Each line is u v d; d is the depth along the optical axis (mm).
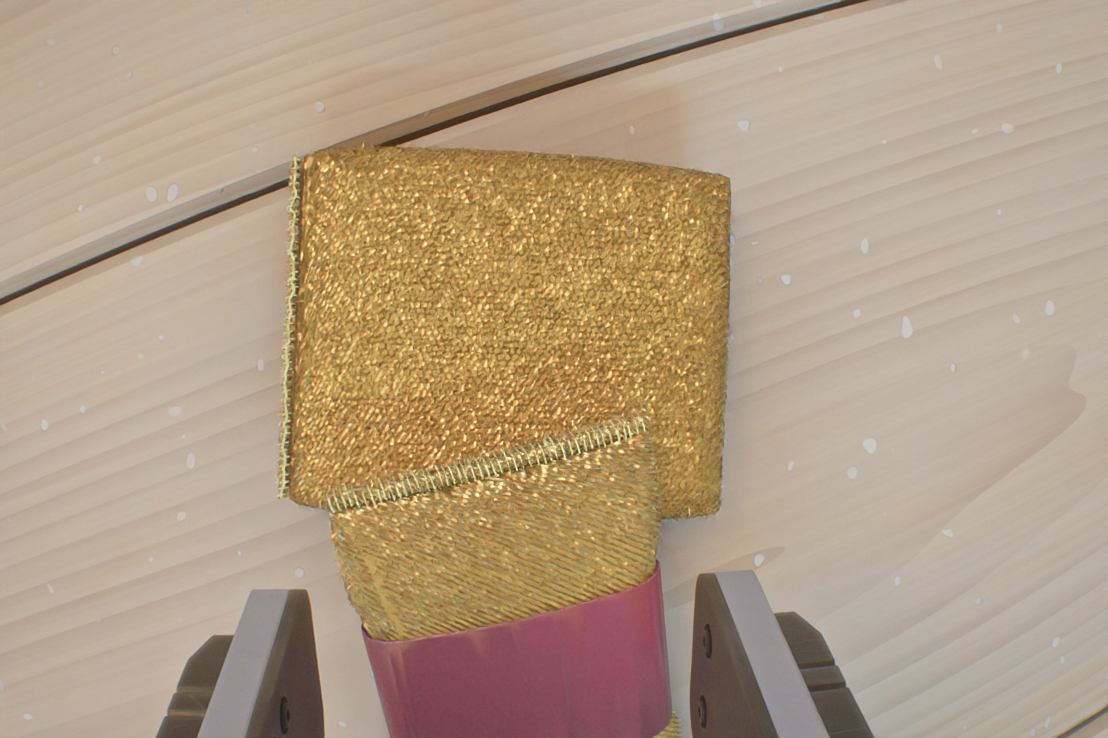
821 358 217
